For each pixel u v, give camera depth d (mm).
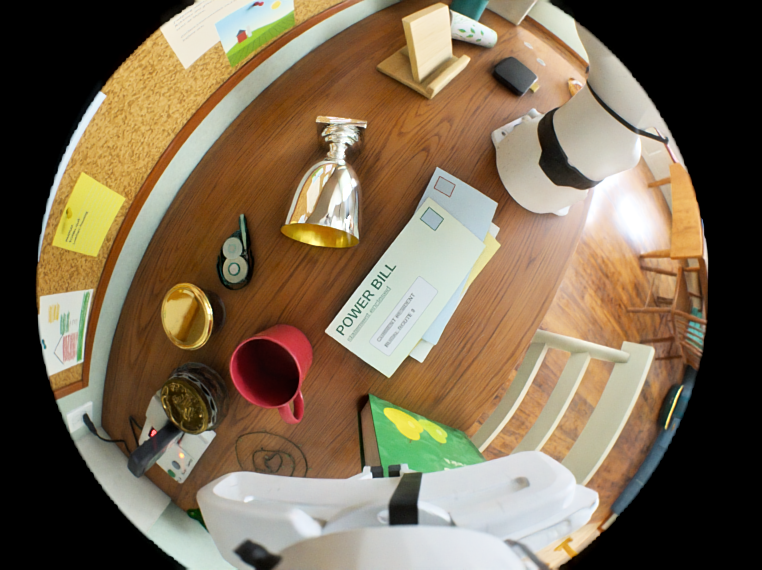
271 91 359
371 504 86
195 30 136
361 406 375
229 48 210
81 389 250
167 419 308
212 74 228
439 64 359
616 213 1251
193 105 245
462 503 97
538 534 58
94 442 264
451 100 381
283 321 366
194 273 355
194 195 353
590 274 1227
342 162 304
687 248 713
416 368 381
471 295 385
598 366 1245
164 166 270
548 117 254
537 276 394
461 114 383
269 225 364
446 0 381
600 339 1242
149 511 250
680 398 1096
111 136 149
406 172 377
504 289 389
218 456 359
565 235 399
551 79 401
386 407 351
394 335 366
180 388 273
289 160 364
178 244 352
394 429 290
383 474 172
